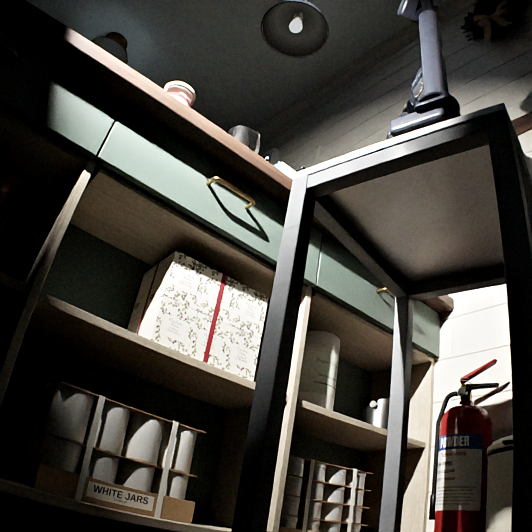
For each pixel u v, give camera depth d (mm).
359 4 2432
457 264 1015
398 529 861
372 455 1519
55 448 716
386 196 852
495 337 1403
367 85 2655
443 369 1493
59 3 2515
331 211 874
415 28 2485
